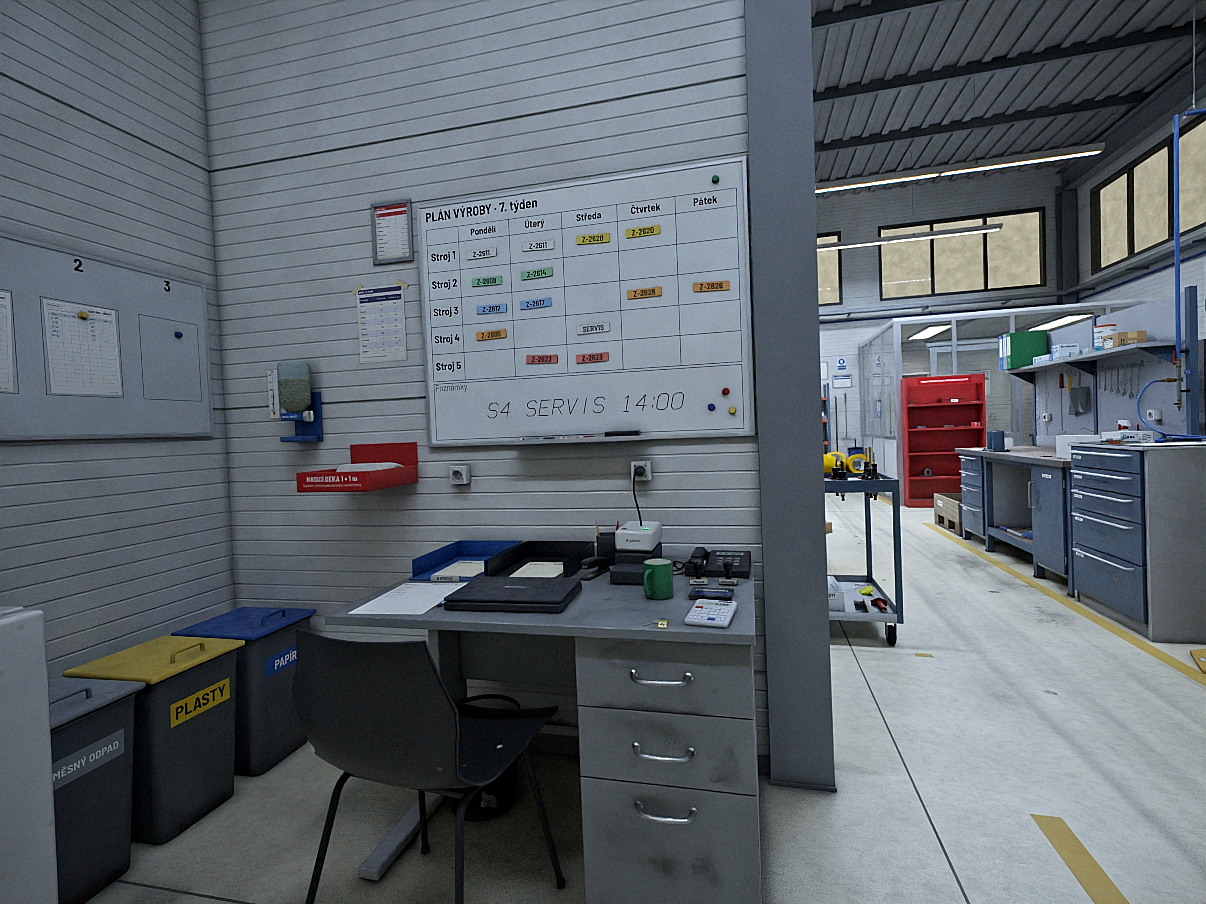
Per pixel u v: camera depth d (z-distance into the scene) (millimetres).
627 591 1634
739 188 1930
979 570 4481
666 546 2042
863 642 3124
